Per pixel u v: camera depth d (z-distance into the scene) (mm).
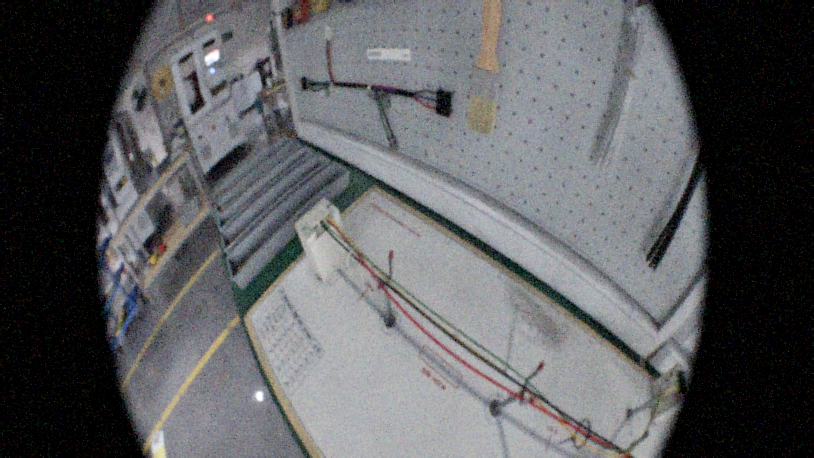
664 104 67
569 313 250
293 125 2417
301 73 507
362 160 488
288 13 364
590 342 214
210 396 737
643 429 94
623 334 200
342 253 320
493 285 294
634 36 62
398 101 356
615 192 168
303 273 315
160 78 1185
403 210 398
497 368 152
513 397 154
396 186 452
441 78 281
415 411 201
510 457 156
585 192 205
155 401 509
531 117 221
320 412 197
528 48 179
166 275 1242
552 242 273
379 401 208
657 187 110
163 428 437
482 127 251
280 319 265
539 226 294
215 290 1205
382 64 334
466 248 339
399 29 276
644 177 124
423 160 389
